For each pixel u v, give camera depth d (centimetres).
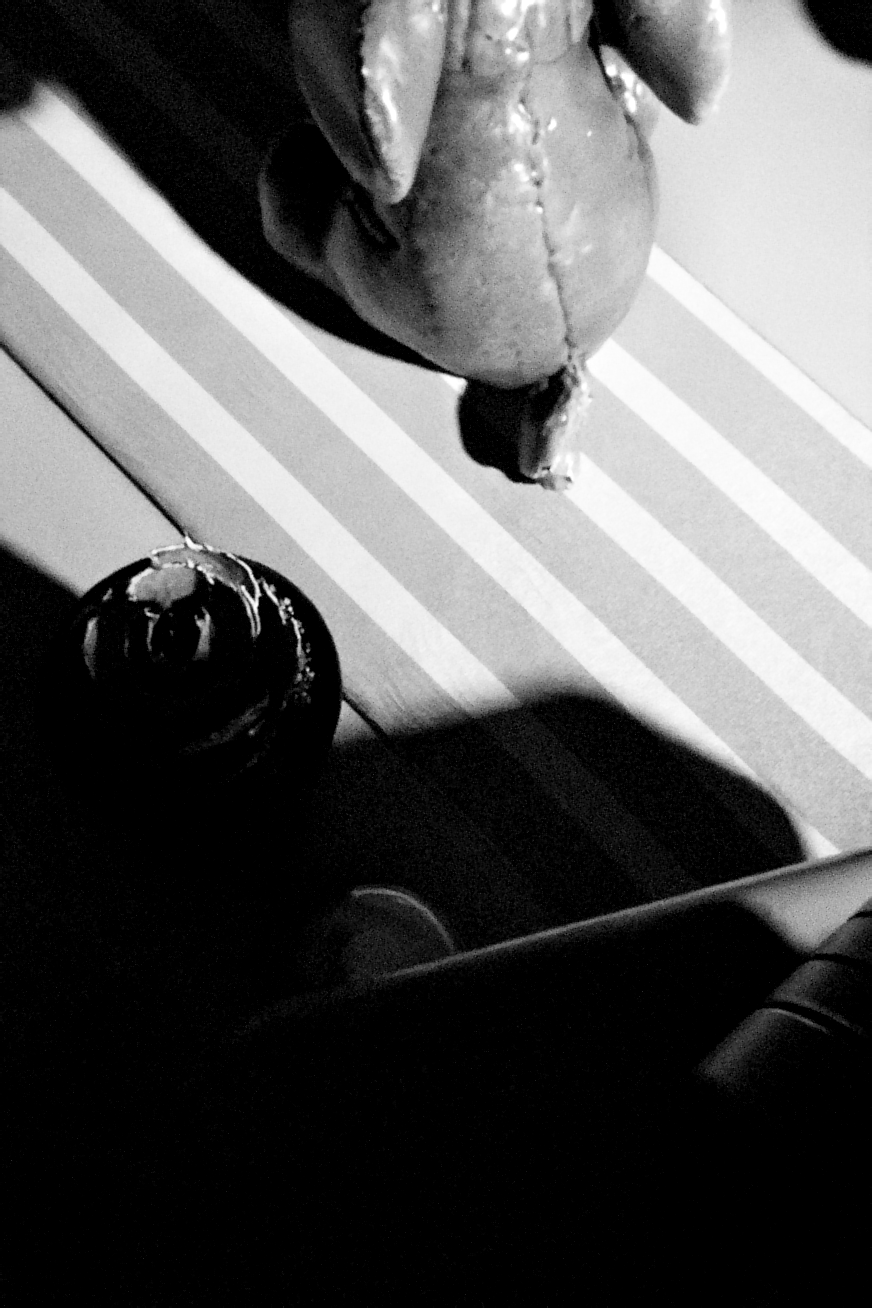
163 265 85.4
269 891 75.1
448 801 76.2
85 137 87.9
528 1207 56.1
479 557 80.0
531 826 75.5
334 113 73.1
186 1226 70.0
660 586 79.4
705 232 86.0
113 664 64.5
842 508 80.6
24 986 73.1
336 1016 58.3
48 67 89.4
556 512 80.7
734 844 75.3
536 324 76.2
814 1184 41.1
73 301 84.6
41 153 87.6
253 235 85.9
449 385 83.0
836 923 59.1
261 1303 68.9
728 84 88.9
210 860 70.6
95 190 86.9
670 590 79.3
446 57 69.4
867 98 88.6
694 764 76.5
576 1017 58.2
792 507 80.6
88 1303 69.1
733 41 89.8
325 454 81.8
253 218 86.2
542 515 80.6
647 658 78.2
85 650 62.4
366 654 78.3
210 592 64.2
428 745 76.8
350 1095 57.4
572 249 74.6
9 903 74.3
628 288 77.9
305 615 68.6
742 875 74.8
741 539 80.1
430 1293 55.3
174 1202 70.3
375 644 78.4
